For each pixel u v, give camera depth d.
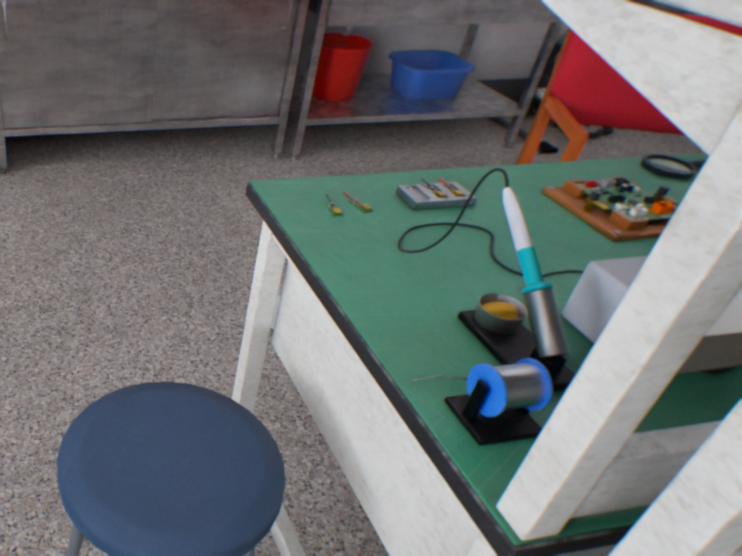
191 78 2.822
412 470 0.893
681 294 0.439
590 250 1.023
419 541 0.893
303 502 1.581
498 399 0.678
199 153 3.134
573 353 0.825
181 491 0.921
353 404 1.036
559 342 0.751
